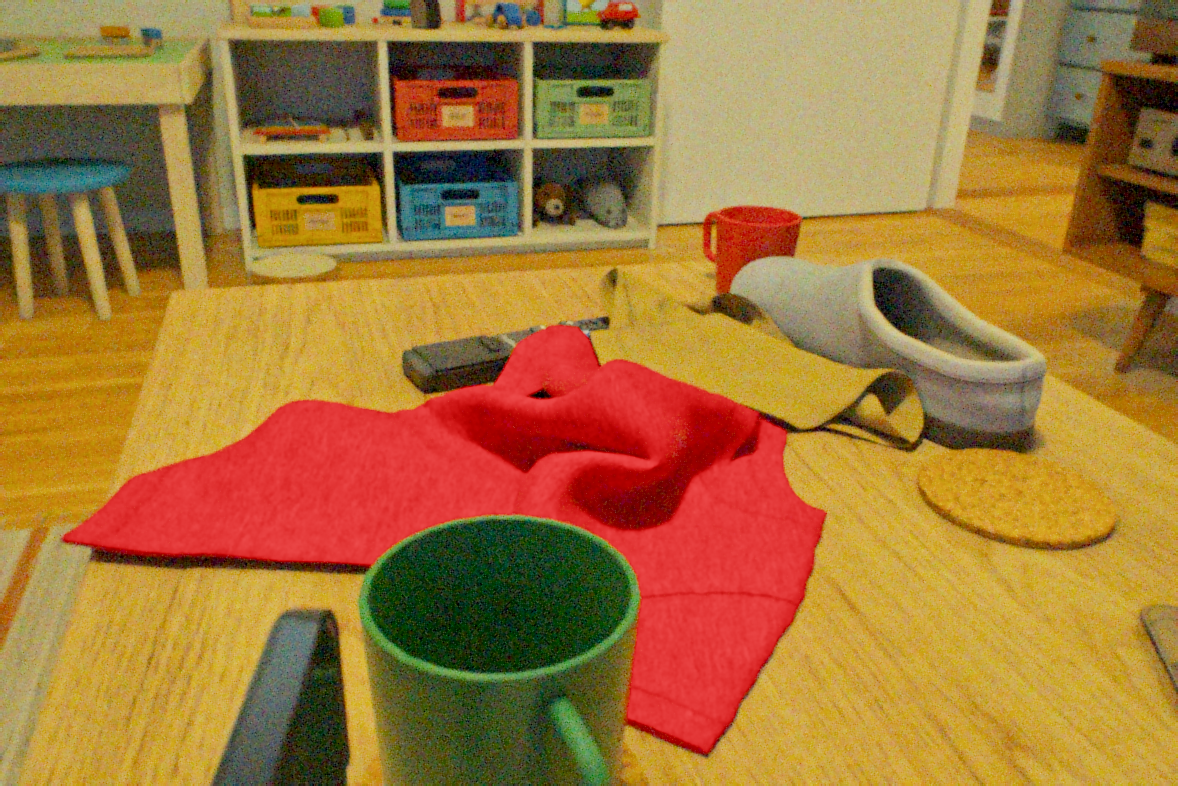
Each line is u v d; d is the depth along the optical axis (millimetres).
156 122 2629
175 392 631
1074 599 450
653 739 362
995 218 3152
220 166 2717
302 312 777
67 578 1220
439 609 331
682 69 2750
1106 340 2133
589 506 480
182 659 395
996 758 358
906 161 3094
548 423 505
